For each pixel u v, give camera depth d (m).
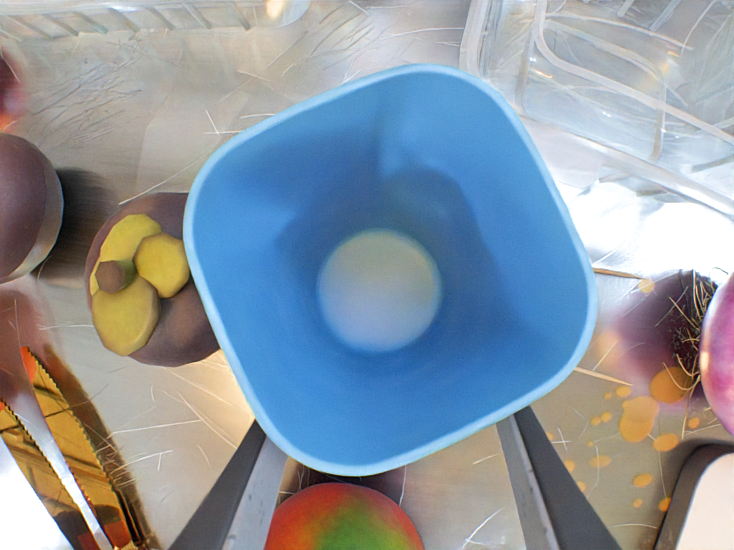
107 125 0.184
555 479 0.069
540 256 0.092
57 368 0.178
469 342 0.126
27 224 0.144
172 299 0.128
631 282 0.179
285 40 0.185
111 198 0.182
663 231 0.181
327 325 0.171
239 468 0.079
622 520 0.174
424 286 0.175
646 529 0.174
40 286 0.180
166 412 0.177
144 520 0.175
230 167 0.083
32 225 0.146
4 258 0.142
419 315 0.174
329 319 0.173
